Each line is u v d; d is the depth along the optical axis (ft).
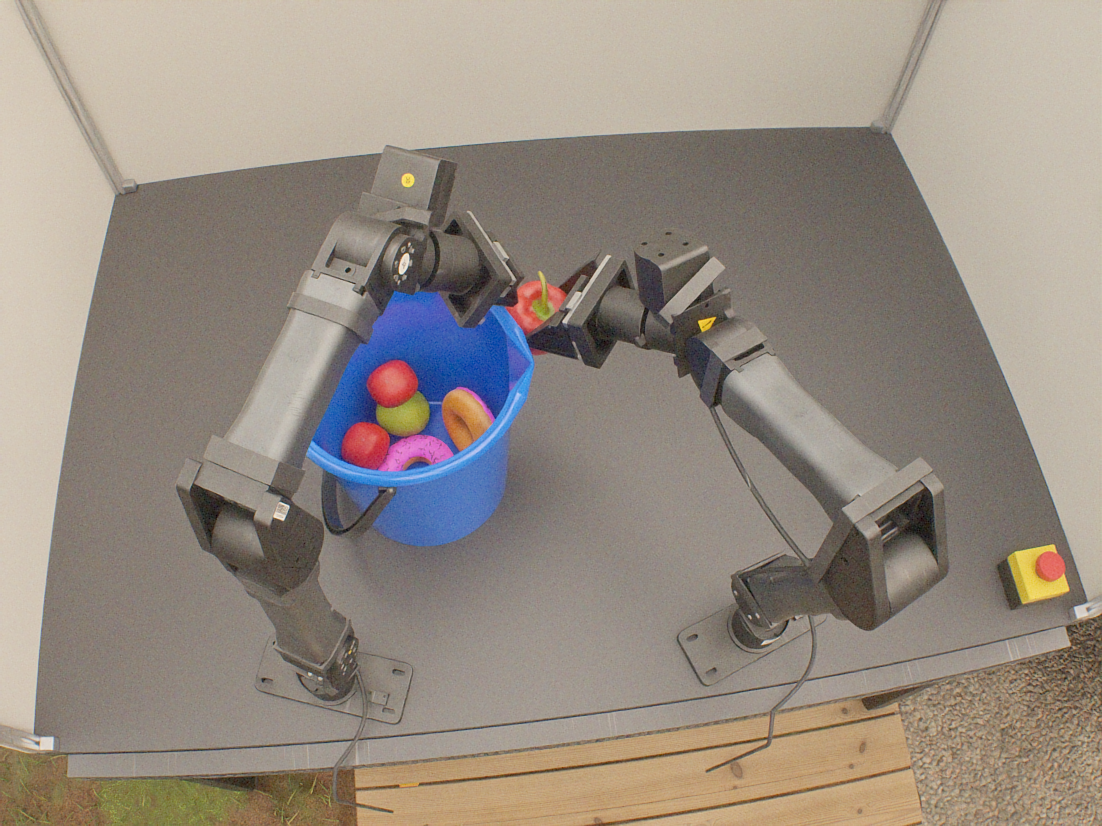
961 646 3.293
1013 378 3.881
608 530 3.520
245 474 1.925
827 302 4.141
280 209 4.347
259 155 4.427
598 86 4.349
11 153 3.230
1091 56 2.927
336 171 4.490
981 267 4.051
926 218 4.465
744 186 4.515
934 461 3.718
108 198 4.299
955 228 4.249
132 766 2.969
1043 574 3.189
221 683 3.145
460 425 3.557
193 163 4.386
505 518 3.533
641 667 3.241
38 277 3.475
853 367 3.955
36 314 3.443
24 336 3.323
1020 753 5.454
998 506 3.613
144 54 3.688
